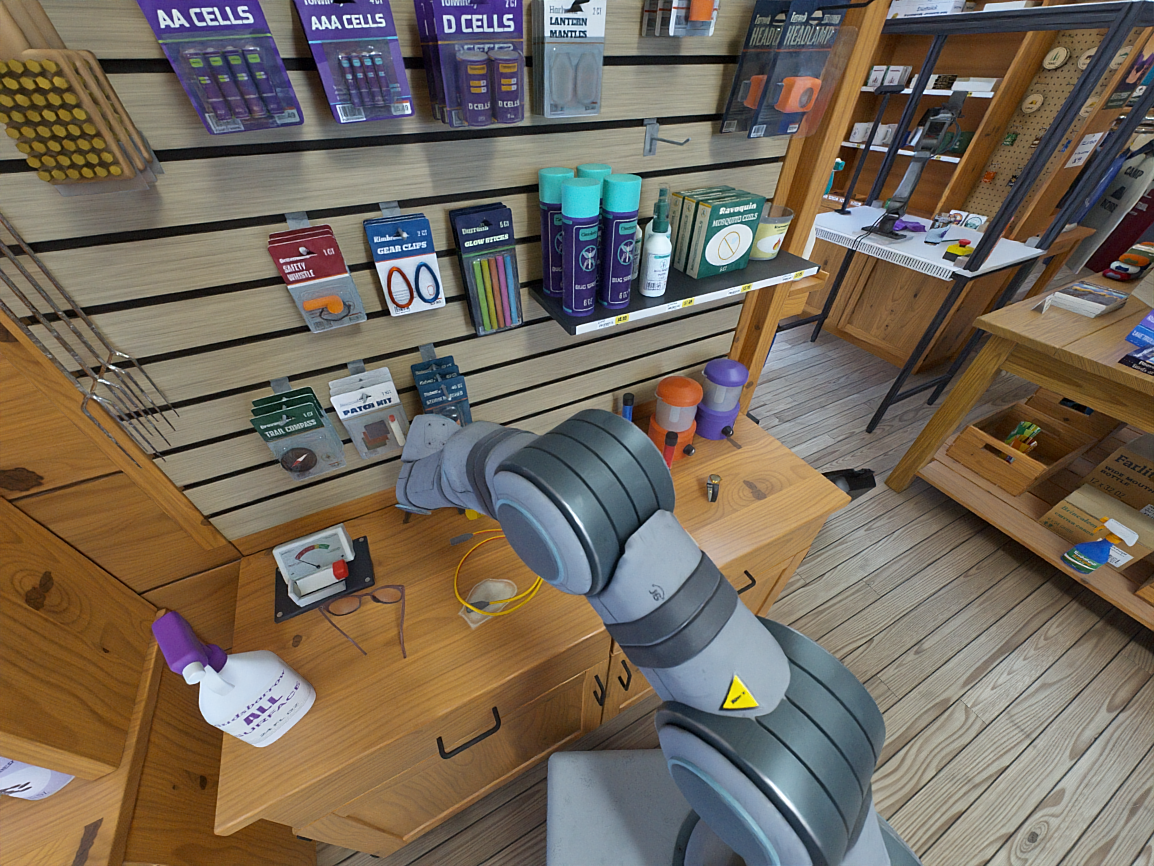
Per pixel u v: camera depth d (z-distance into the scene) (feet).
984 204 7.923
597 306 2.306
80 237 1.612
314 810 2.205
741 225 2.477
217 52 1.224
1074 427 6.429
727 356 3.807
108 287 1.697
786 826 0.670
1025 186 4.947
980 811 3.788
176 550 2.584
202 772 2.648
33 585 1.996
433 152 1.917
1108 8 4.104
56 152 1.228
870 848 0.804
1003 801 3.838
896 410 8.085
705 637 0.773
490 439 1.133
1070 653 4.783
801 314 10.921
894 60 8.486
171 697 2.601
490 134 2.012
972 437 6.099
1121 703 4.412
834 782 0.702
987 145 7.449
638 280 2.565
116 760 2.116
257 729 1.916
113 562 2.451
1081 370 4.439
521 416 3.116
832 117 2.592
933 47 6.635
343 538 2.666
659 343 3.313
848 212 7.748
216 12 1.204
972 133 7.628
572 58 1.806
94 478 2.146
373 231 1.866
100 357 1.668
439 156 1.936
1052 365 4.623
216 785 2.729
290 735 2.068
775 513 3.055
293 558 2.572
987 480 6.085
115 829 1.966
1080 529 5.185
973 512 6.268
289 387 2.237
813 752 0.713
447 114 1.716
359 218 1.939
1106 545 4.738
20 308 1.621
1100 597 5.274
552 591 2.618
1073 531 5.248
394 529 2.972
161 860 2.177
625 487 0.821
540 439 0.908
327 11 1.369
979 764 4.040
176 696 2.644
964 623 5.044
